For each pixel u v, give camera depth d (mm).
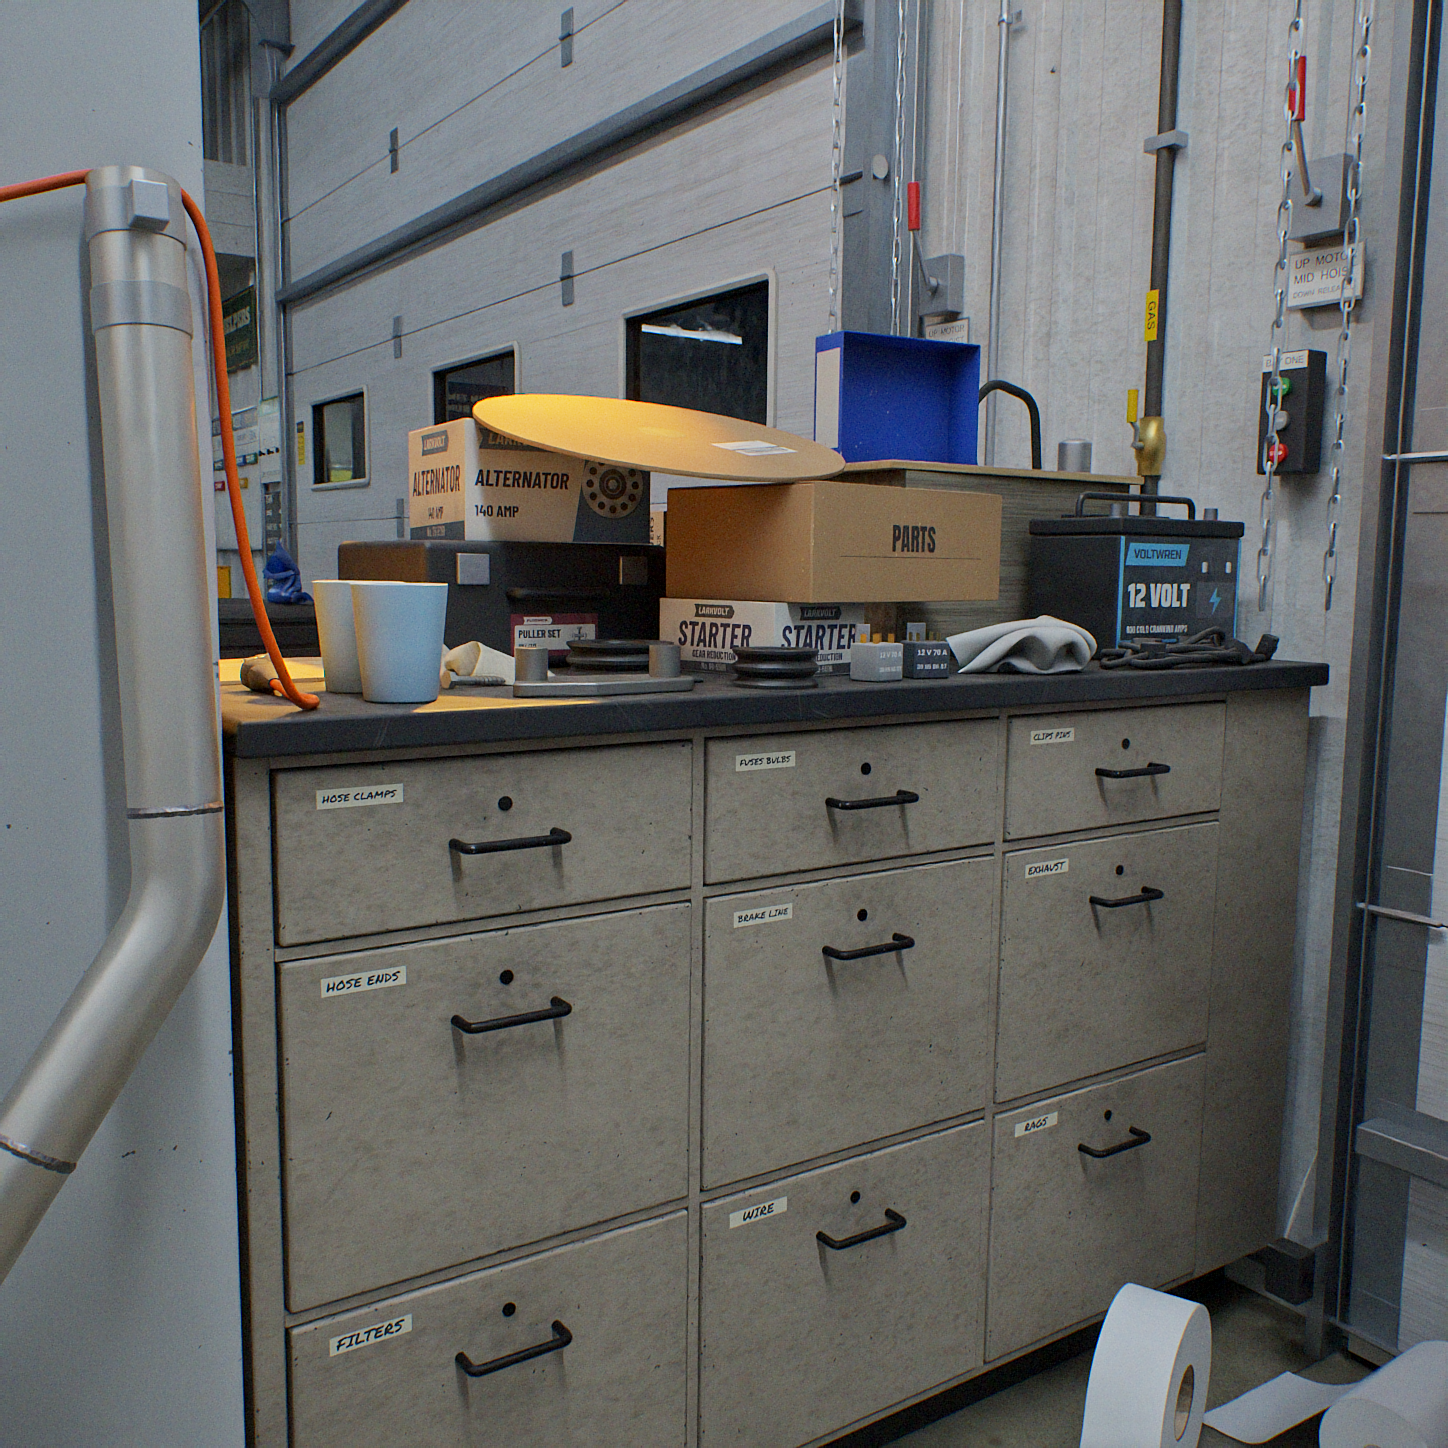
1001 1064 1655
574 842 1286
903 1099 1567
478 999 1246
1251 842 1904
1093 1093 1760
